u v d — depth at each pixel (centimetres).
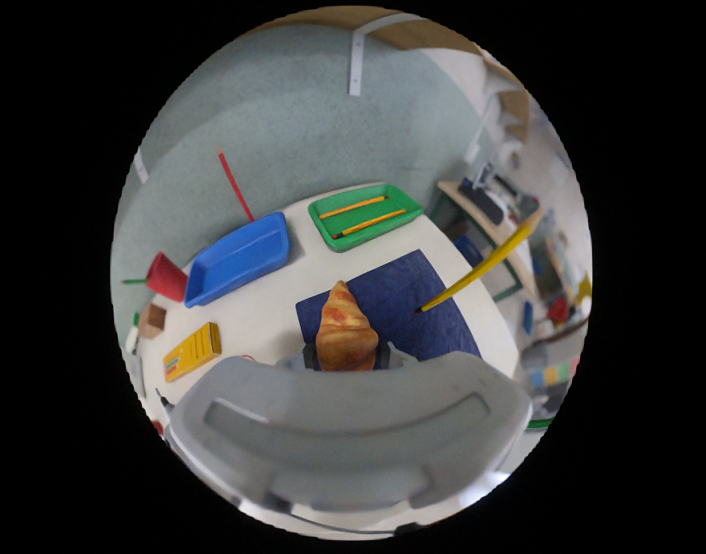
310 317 14.4
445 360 6.5
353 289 16.5
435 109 19.3
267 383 5.0
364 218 23.7
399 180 39.7
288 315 14.6
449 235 105.9
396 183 40.3
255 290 15.8
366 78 11.3
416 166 37.2
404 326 14.4
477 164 52.6
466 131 27.9
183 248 14.9
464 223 123.7
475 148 33.8
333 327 11.1
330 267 18.4
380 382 5.8
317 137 19.0
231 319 13.2
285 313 14.7
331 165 25.7
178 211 10.2
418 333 14.0
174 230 11.2
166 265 8.4
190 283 11.6
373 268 18.7
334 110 15.7
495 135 31.3
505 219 46.7
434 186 52.3
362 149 25.5
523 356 56.9
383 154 28.9
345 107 15.8
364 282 17.1
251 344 12.2
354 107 16.3
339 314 11.5
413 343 13.4
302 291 16.3
